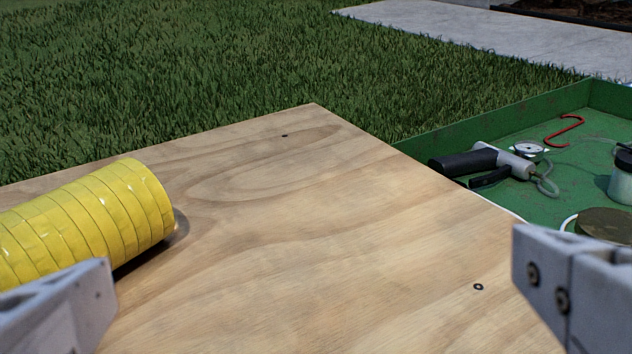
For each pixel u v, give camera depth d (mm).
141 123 2685
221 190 507
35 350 78
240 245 420
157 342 331
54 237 335
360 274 376
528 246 98
